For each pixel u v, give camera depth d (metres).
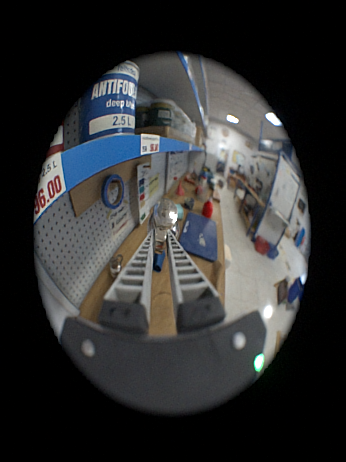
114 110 0.108
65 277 0.215
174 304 0.066
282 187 1.229
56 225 0.167
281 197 1.336
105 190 0.293
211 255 0.536
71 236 0.237
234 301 1.234
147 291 0.063
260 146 2.315
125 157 0.119
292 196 1.103
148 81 0.224
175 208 0.151
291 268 1.577
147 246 0.106
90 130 0.103
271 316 0.924
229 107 2.457
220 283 0.450
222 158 8.512
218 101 2.404
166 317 0.342
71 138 0.135
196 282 0.072
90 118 0.090
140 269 0.075
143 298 0.053
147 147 0.158
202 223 0.722
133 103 0.135
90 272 0.351
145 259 0.091
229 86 1.225
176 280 0.067
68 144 0.134
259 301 1.169
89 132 0.105
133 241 0.572
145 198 0.591
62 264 0.202
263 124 1.880
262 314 1.005
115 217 0.464
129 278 0.065
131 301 0.060
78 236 0.270
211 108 3.330
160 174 0.840
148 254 0.093
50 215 0.138
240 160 5.319
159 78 0.210
